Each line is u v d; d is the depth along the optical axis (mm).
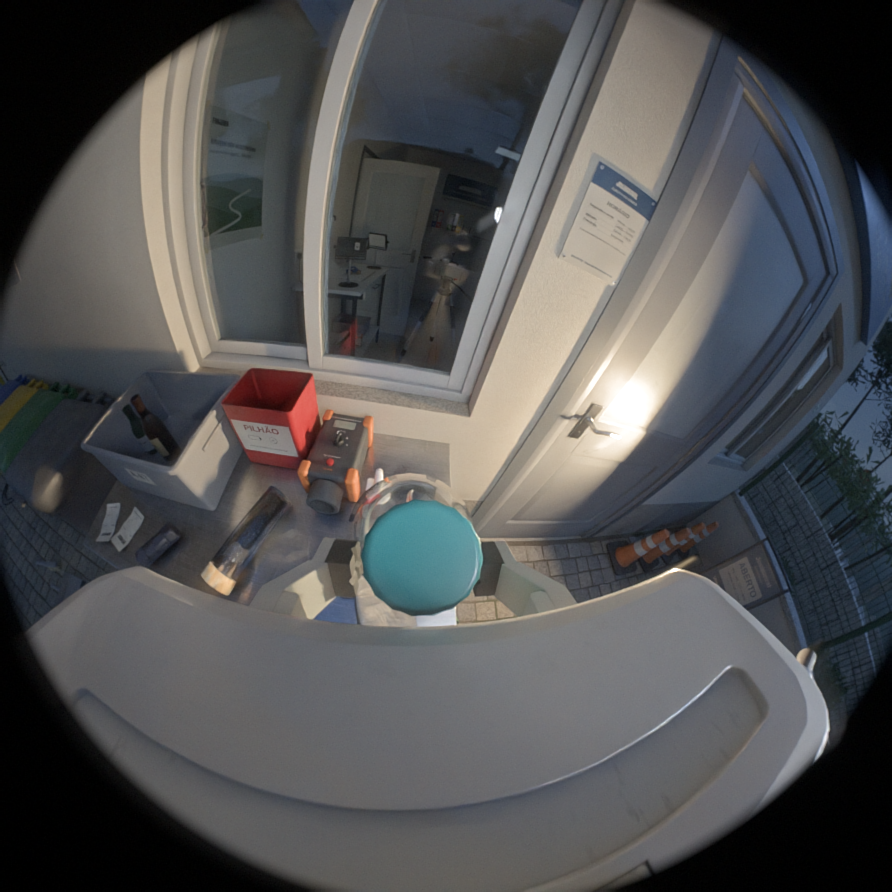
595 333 491
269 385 499
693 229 293
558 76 141
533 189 325
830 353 454
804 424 844
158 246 222
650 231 309
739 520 1396
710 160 160
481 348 588
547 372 577
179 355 418
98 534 185
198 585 277
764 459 1136
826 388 582
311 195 300
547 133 239
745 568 982
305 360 616
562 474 958
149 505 309
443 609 54
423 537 58
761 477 1289
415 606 52
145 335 338
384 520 57
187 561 293
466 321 550
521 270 438
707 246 311
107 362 330
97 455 198
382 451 655
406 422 677
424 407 656
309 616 62
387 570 53
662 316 464
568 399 635
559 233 344
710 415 745
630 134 179
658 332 498
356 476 489
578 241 349
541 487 1037
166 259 263
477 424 698
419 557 56
